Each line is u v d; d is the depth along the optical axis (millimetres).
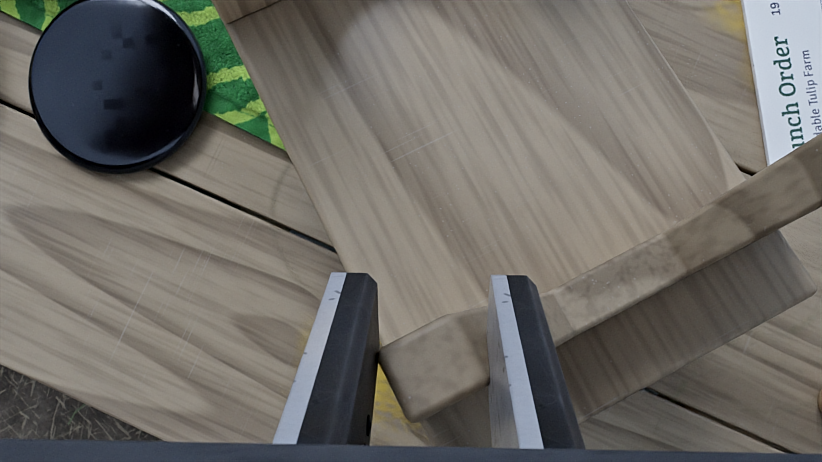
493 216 245
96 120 357
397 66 260
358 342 108
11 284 359
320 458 67
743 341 351
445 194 247
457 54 261
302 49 262
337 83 258
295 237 360
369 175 249
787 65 361
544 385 95
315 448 68
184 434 351
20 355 356
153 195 363
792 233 356
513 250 242
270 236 360
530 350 104
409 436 349
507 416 97
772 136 357
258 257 359
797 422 347
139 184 364
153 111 355
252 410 351
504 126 254
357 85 258
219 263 359
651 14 369
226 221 361
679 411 348
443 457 67
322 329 109
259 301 357
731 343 351
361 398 104
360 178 249
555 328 186
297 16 265
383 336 235
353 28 264
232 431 351
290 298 357
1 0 370
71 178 364
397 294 238
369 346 116
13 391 1247
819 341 351
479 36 263
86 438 1237
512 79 258
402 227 244
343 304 117
